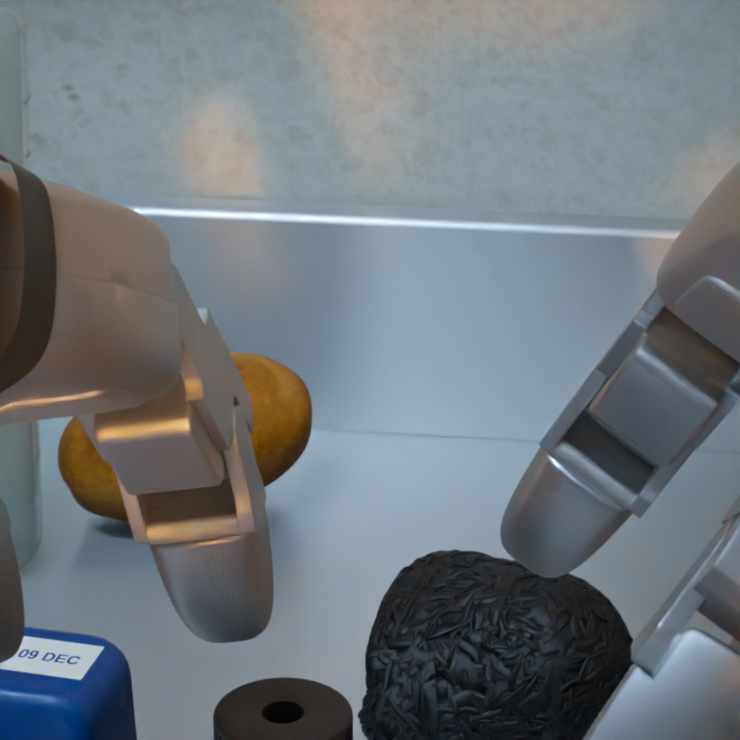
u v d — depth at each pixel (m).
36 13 0.841
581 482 0.401
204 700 0.651
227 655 0.679
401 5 0.819
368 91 0.835
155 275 0.338
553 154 0.834
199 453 0.373
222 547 0.397
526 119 0.830
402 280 0.832
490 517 0.782
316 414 0.861
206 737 0.630
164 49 0.840
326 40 0.829
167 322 0.341
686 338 0.374
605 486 0.400
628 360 0.371
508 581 0.565
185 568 0.400
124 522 0.776
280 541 0.761
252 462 0.399
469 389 0.847
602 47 0.815
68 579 0.730
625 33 0.811
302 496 0.799
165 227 0.838
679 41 0.810
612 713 0.282
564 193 0.840
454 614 0.560
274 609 0.710
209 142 0.852
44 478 0.814
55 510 0.785
